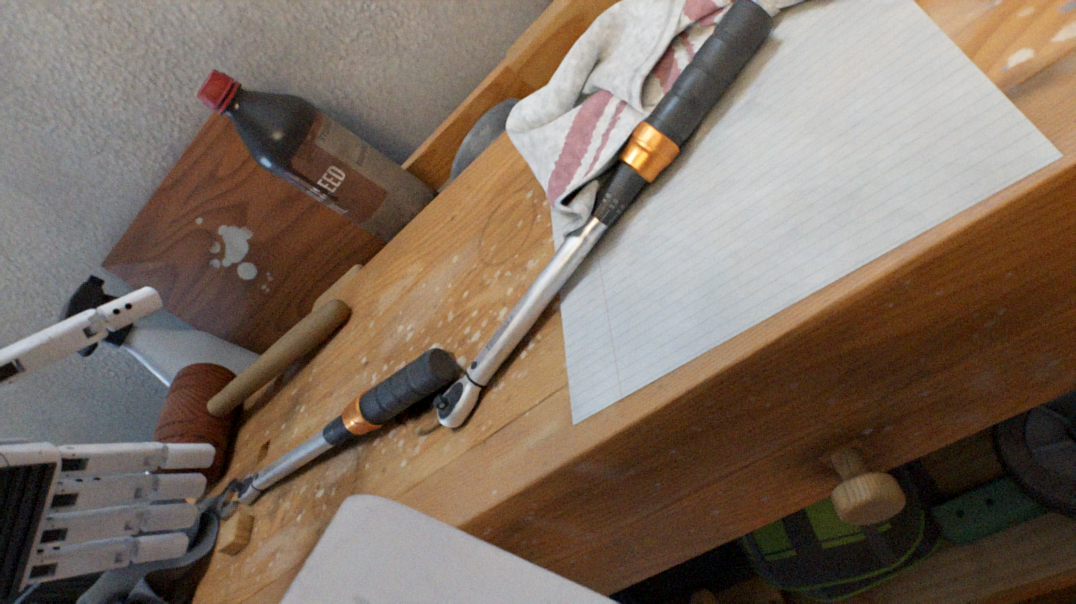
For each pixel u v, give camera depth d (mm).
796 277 293
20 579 349
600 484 365
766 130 349
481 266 505
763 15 358
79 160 741
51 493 354
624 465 353
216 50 672
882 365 310
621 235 397
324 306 642
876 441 363
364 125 747
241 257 809
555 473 352
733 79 389
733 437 343
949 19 299
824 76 337
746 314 304
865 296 274
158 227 795
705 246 342
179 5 639
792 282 294
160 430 678
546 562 431
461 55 700
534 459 363
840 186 299
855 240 281
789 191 319
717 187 356
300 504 540
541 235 463
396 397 456
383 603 63
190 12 644
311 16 659
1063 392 345
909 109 292
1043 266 271
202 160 738
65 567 377
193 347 810
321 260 802
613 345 358
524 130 504
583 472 354
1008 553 580
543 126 461
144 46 665
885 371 313
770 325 292
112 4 634
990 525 578
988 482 613
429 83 719
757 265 312
